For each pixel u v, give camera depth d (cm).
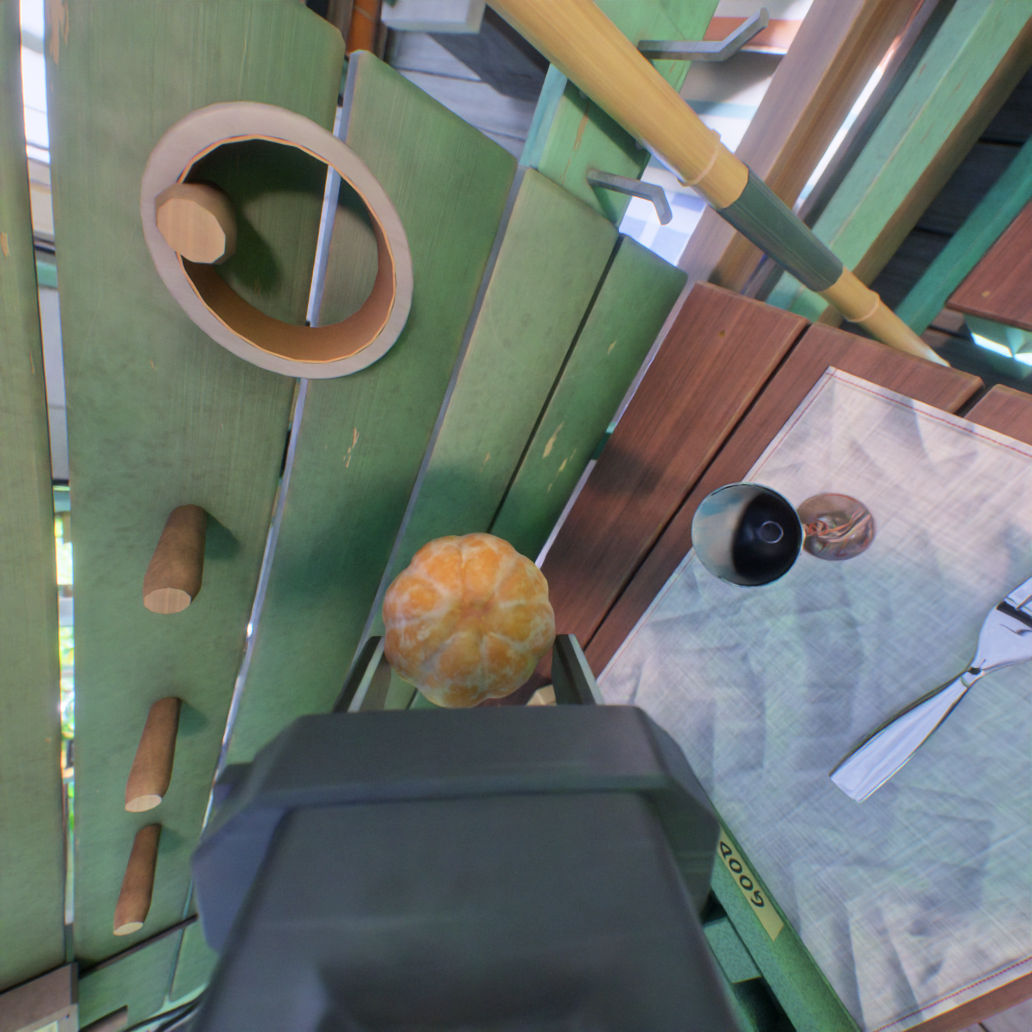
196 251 16.4
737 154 57.2
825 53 50.8
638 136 28.7
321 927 8.1
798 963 33.6
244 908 8.5
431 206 25.8
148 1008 68.2
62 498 330.6
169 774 33.0
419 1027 6.7
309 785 10.2
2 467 22.9
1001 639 26.9
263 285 23.8
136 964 58.8
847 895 33.0
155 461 26.1
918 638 29.8
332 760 10.8
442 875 8.9
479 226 27.8
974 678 27.2
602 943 8.0
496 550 17.1
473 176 26.1
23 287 19.8
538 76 149.0
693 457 40.2
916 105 51.2
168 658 34.4
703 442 39.6
